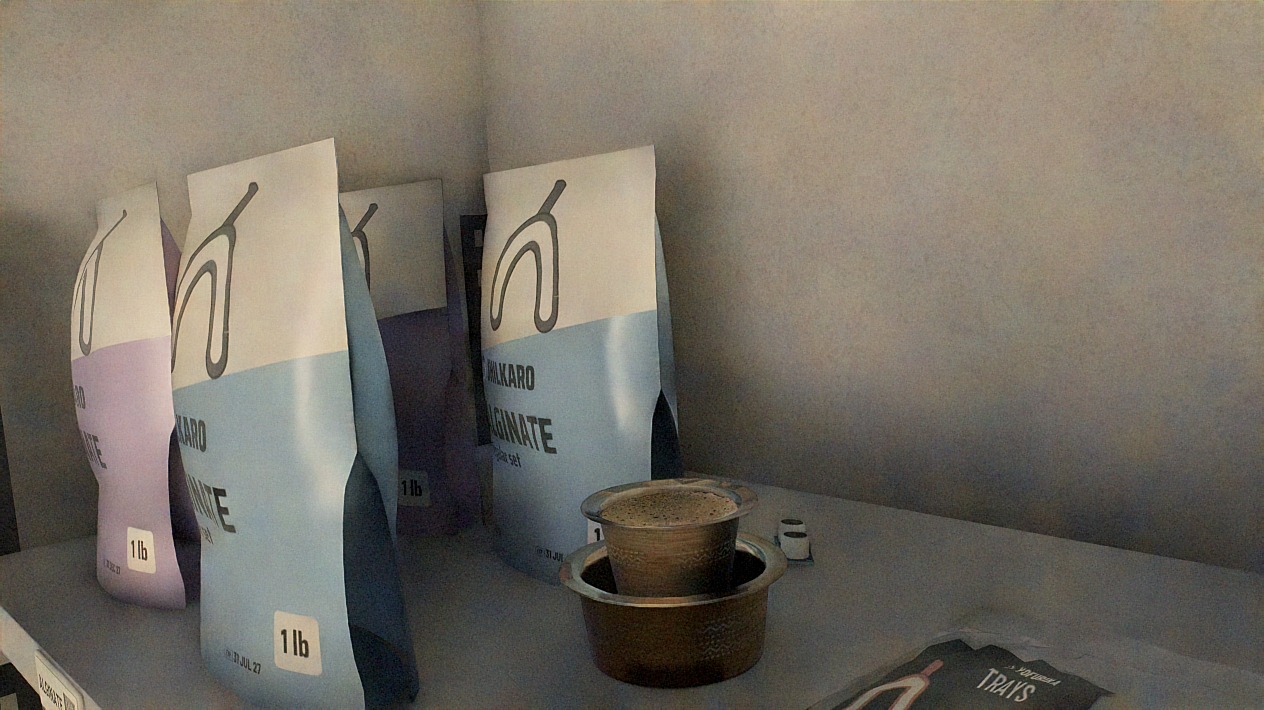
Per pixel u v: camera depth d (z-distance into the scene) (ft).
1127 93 1.791
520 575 1.849
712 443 2.656
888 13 2.116
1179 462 1.807
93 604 1.839
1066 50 1.859
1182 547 1.822
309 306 1.263
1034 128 1.921
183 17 2.546
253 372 1.294
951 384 2.119
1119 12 1.784
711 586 1.381
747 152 2.442
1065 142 1.881
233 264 1.339
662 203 2.677
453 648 1.532
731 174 2.488
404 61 2.993
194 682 1.468
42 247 2.349
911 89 2.099
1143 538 1.871
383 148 2.958
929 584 1.677
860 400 2.293
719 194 2.526
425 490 2.137
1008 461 2.047
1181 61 1.722
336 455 1.291
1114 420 1.881
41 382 2.361
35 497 2.363
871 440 2.285
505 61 3.096
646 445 1.660
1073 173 1.878
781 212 2.390
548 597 1.726
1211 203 1.716
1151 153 1.775
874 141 2.180
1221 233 1.710
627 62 2.706
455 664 1.473
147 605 1.803
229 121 2.639
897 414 2.226
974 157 2.017
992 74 1.968
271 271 1.280
